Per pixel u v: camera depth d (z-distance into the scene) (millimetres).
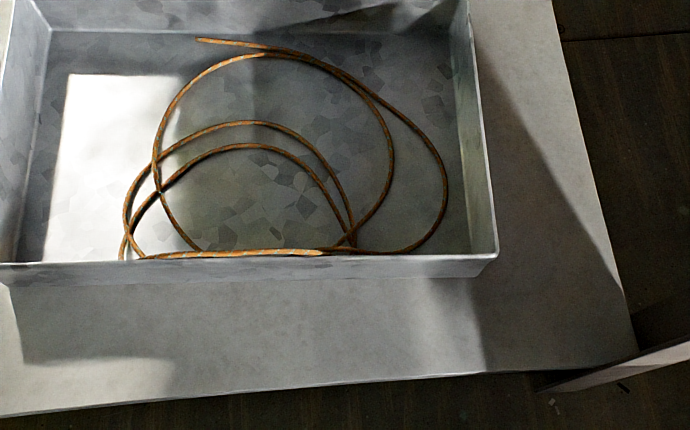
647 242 570
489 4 512
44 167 448
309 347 408
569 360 411
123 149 455
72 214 436
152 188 444
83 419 503
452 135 467
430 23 491
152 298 417
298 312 416
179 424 503
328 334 412
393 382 519
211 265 382
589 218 447
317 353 407
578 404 518
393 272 412
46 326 409
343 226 434
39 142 455
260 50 489
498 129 471
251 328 412
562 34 650
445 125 470
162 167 450
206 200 442
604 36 651
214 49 488
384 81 482
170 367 401
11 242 422
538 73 490
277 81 479
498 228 442
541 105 479
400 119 471
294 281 424
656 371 530
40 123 460
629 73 635
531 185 455
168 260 375
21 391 395
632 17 659
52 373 399
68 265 373
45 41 481
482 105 478
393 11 477
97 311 413
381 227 439
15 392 394
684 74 636
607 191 588
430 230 435
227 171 451
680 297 370
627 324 420
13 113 428
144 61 482
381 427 506
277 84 478
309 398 513
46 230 431
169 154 454
